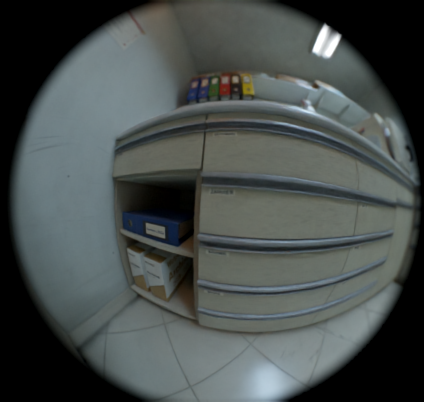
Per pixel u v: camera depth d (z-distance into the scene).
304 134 0.189
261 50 0.408
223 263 0.231
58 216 0.110
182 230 0.361
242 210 0.219
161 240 0.316
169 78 0.455
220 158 0.225
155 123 0.254
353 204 0.148
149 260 0.334
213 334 0.258
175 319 0.315
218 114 0.222
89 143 0.187
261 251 0.210
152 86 0.362
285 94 0.585
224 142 0.222
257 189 0.212
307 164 0.184
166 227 0.309
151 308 0.341
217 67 0.740
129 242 0.401
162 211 0.496
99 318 0.133
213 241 0.224
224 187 0.226
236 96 0.535
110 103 0.201
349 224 0.153
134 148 0.281
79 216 0.186
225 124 0.229
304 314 0.174
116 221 0.338
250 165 0.213
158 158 0.258
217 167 0.227
